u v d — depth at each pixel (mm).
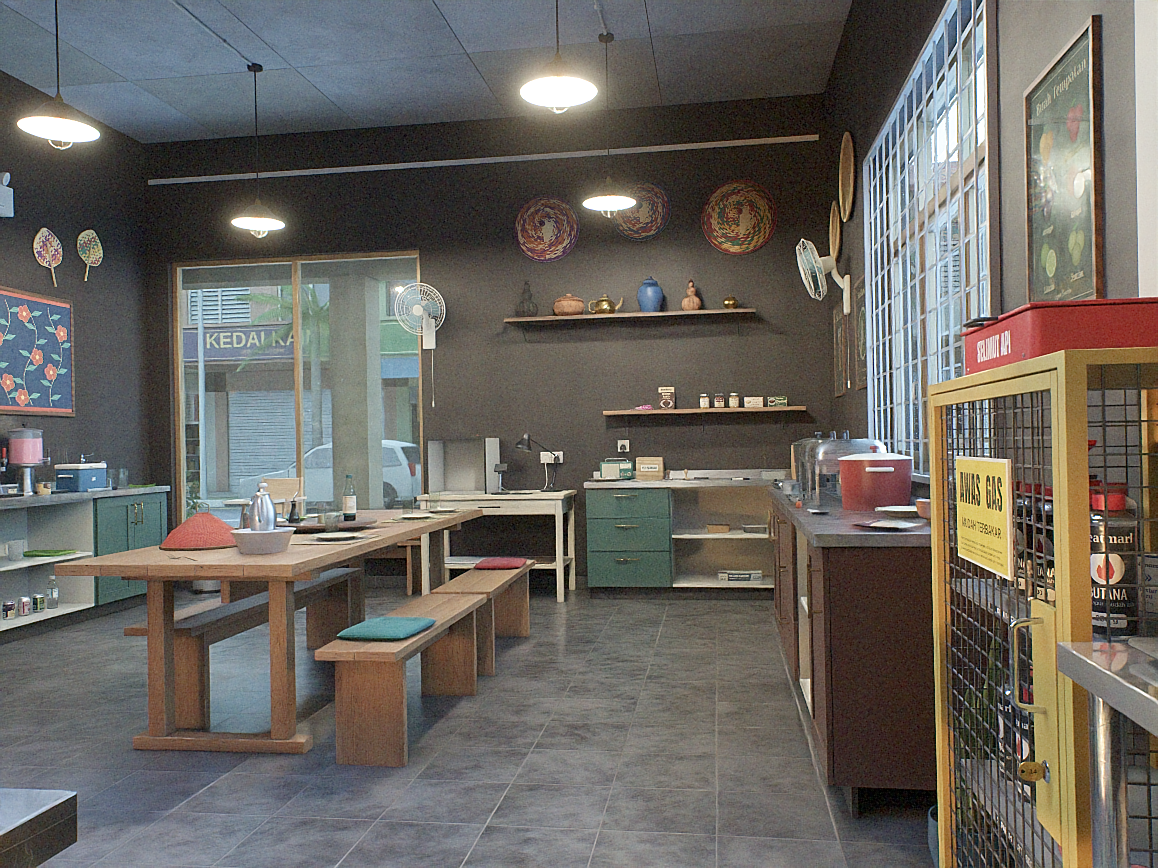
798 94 6974
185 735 3563
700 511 7081
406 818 2846
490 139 7354
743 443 7051
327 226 7564
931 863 2485
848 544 2762
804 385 6981
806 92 6937
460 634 4215
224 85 6597
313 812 2910
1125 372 1285
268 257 7703
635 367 7177
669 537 6623
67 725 3903
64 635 5828
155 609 3558
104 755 3505
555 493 6779
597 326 7223
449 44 5986
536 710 3965
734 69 6479
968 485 1586
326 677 4611
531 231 7174
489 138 7355
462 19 5641
